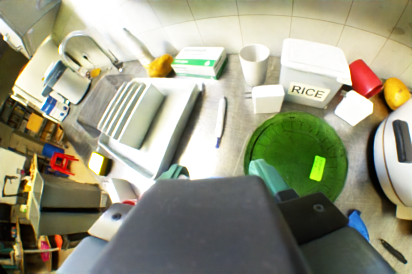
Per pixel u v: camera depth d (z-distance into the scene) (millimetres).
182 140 342
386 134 170
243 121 332
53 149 1554
